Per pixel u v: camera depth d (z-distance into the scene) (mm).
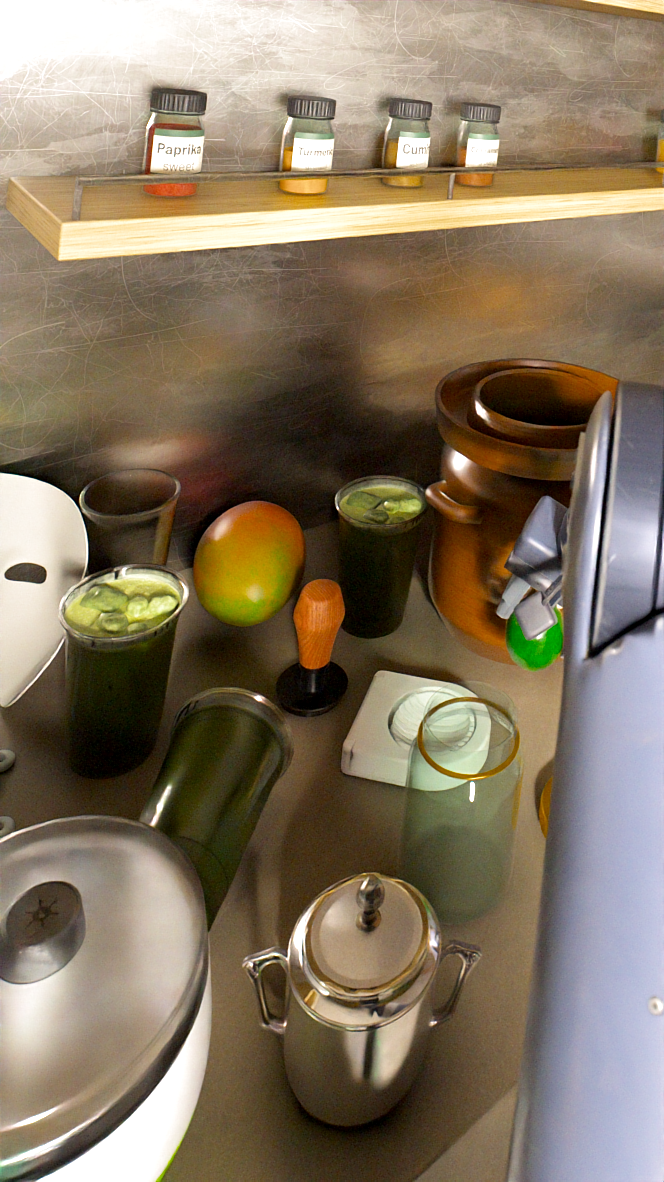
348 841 634
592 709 266
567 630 290
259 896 583
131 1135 383
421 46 1087
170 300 893
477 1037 511
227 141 922
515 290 1235
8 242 783
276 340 981
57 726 702
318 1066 449
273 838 628
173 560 916
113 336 855
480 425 877
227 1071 477
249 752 615
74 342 830
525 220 982
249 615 806
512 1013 527
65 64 805
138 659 660
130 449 875
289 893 588
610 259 1374
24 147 787
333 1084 448
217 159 916
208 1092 466
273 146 959
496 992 539
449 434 858
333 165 1014
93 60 822
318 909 499
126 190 779
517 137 1213
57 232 651
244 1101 464
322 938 483
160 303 886
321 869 609
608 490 288
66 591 754
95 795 644
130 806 639
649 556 275
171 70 874
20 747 677
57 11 796
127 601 703
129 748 665
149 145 766
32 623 762
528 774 714
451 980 543
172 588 726
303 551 882
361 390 1067
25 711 713
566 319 1315
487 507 833
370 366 1073
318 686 768
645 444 296
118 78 839
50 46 795
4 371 789
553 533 678
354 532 847
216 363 933
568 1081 218
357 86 1027
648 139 1415
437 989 537
